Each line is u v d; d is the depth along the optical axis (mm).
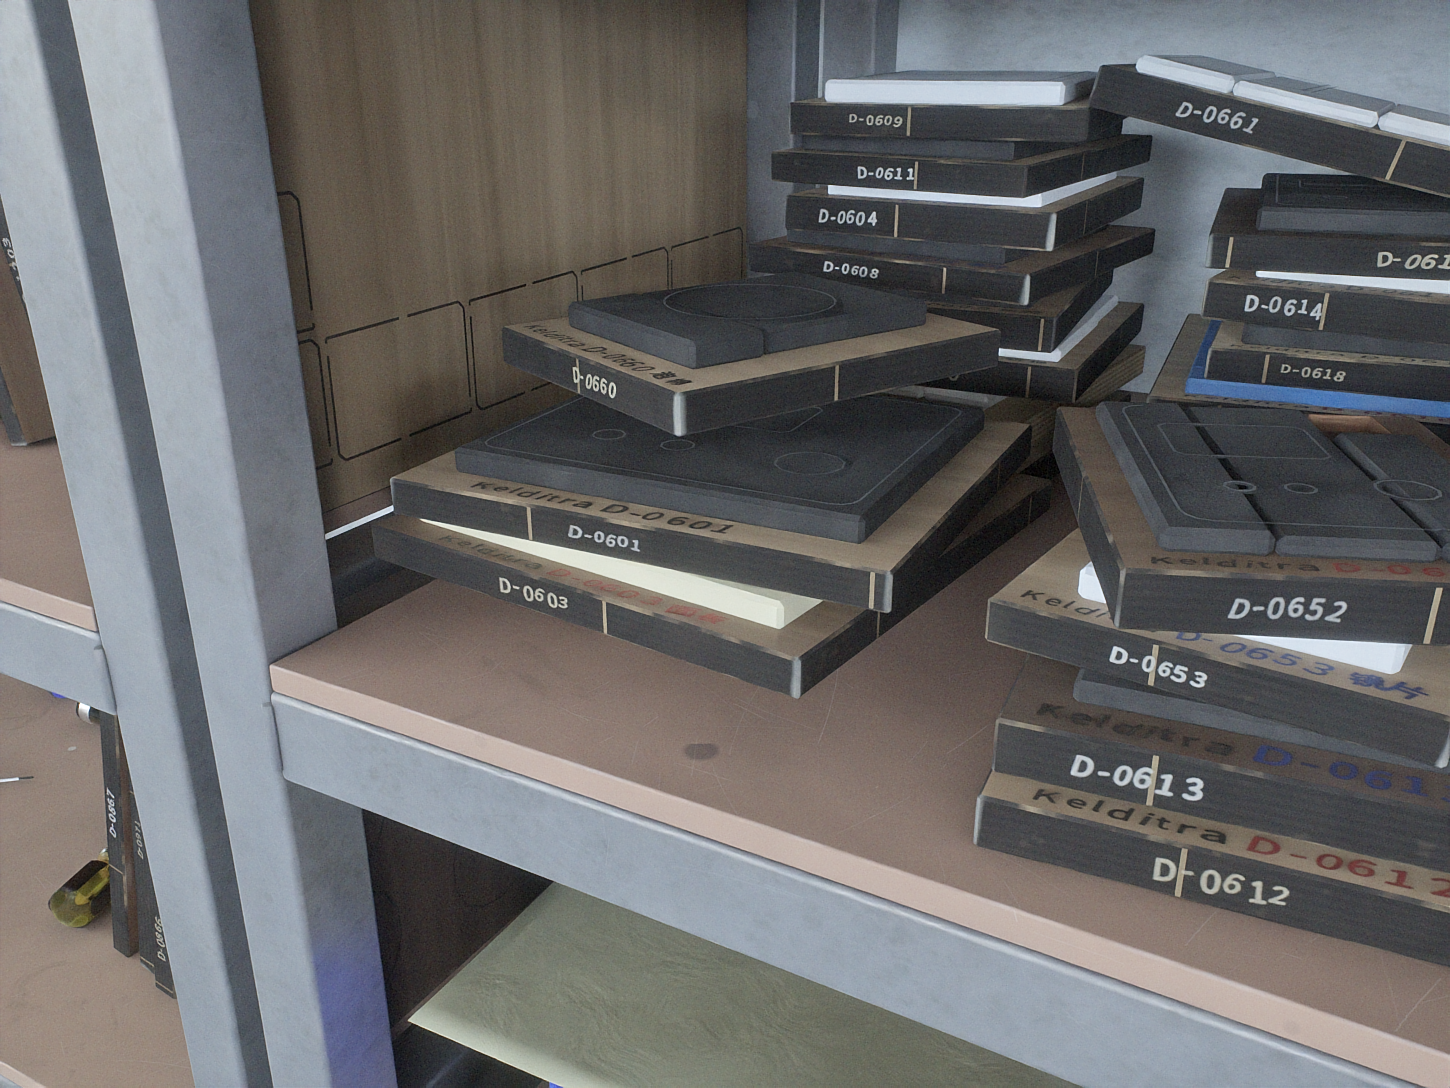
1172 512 349
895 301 497
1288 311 556
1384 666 335
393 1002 752
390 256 635
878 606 405
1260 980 322
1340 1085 315
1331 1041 313
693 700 454
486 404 721
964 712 446
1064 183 628
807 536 427
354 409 633
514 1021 544
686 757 419
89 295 458
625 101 783
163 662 515
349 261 612
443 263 669
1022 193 588
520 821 437
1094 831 354
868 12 843
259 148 437
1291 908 338
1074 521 618
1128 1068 345
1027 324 622
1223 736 349
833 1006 562
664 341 445
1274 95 546
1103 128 624
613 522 442
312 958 538
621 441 493
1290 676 336
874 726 437
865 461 469
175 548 509
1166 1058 337
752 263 693
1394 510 353
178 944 587
